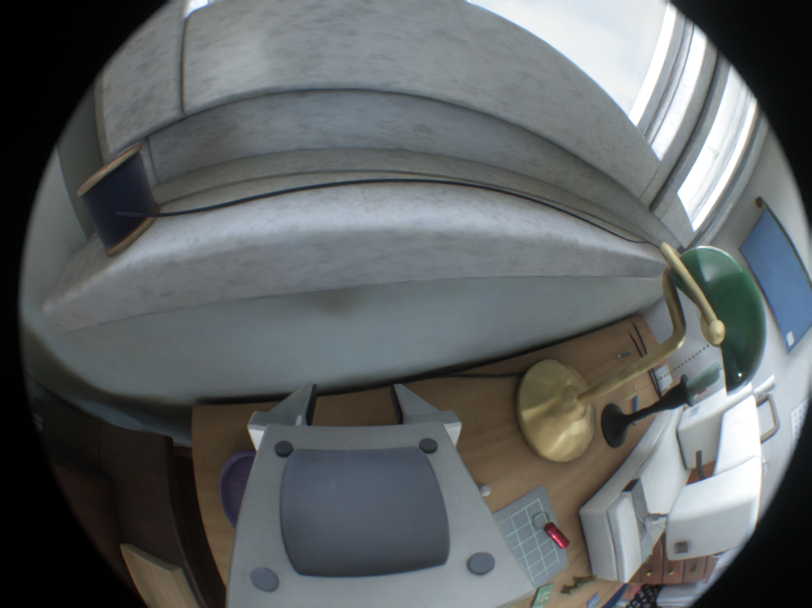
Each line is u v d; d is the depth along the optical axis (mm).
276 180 68
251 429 70
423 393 300
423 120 97
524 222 83
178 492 128
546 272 104
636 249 134
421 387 305
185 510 120
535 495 231
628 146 96
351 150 98
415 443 69
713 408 154
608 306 369
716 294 58
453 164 110
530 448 276
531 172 139
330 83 56
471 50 52
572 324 370
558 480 248
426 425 78
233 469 170
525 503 223
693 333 469
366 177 78
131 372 120
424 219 67
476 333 259
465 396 309
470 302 198
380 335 202
